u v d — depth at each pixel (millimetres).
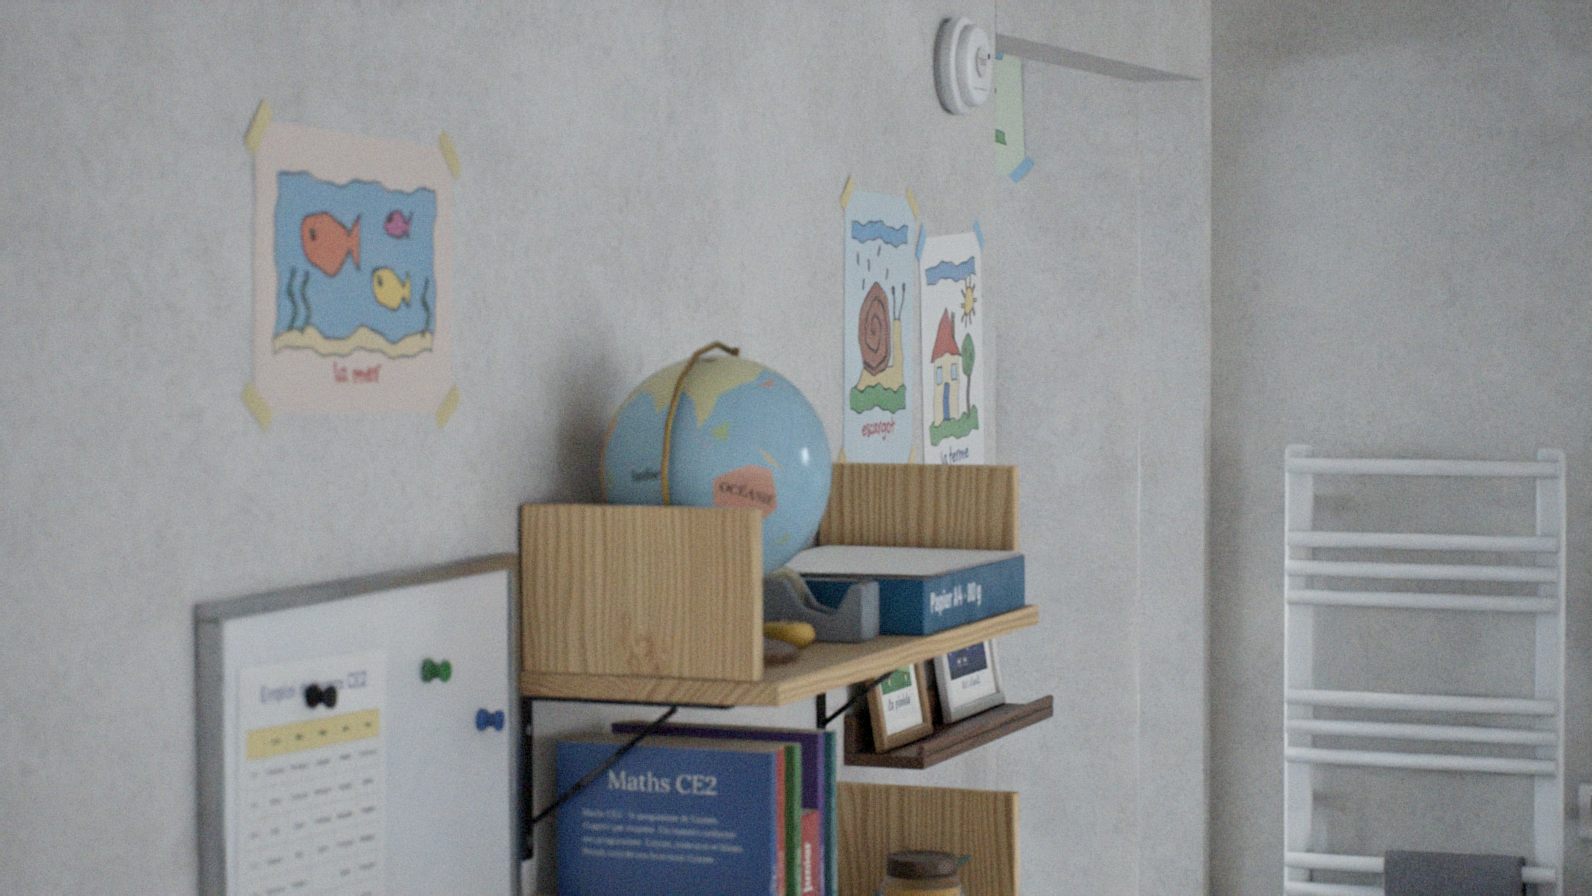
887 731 3415
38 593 2064
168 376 2199
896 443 3527
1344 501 4706
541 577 2679
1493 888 4548
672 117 2966
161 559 2194
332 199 2397
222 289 2260
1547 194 4575
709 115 3045
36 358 2058
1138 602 4791
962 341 3726
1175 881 4788
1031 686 4901
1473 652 4646
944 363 3669
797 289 3256
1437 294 4641
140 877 2176
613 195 2851
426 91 2531
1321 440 4715
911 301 3564
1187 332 4742
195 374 2230
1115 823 4861
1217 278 4762
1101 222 4825
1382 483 4684
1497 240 4605
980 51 3648
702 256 3034
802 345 3271
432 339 2543
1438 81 4626
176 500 2210
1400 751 4692
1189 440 4748
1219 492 4776
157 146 2183
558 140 2748
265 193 2309
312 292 2372
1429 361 4650
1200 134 4720
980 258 3781
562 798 2688
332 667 2384
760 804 2637
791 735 2753
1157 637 4781
